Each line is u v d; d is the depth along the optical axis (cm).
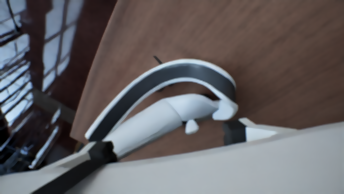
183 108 17.9
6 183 5.1
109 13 125.5
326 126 5.3
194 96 17.5
